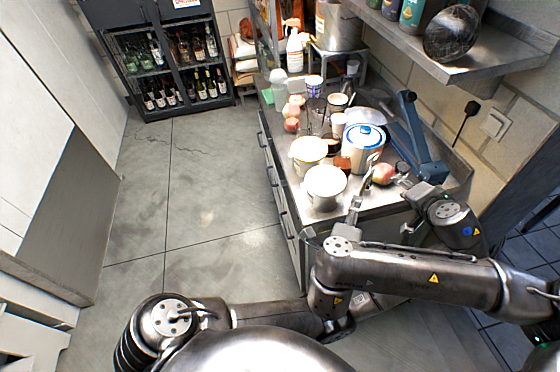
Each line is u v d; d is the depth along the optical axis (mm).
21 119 1416
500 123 765
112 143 2511
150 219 2055
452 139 978
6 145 1292
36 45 1792
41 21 1899
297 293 1627
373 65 1395
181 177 2325
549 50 606
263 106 1361
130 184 2309
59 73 1967
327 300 435
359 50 1277
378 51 1320
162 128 2805
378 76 1328
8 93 1371
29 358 1269
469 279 390
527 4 647
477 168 898
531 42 638
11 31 1606
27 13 1776
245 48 2562
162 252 1866
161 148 2595
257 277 1707
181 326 400
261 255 1803
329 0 1152
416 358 1378
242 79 2757
